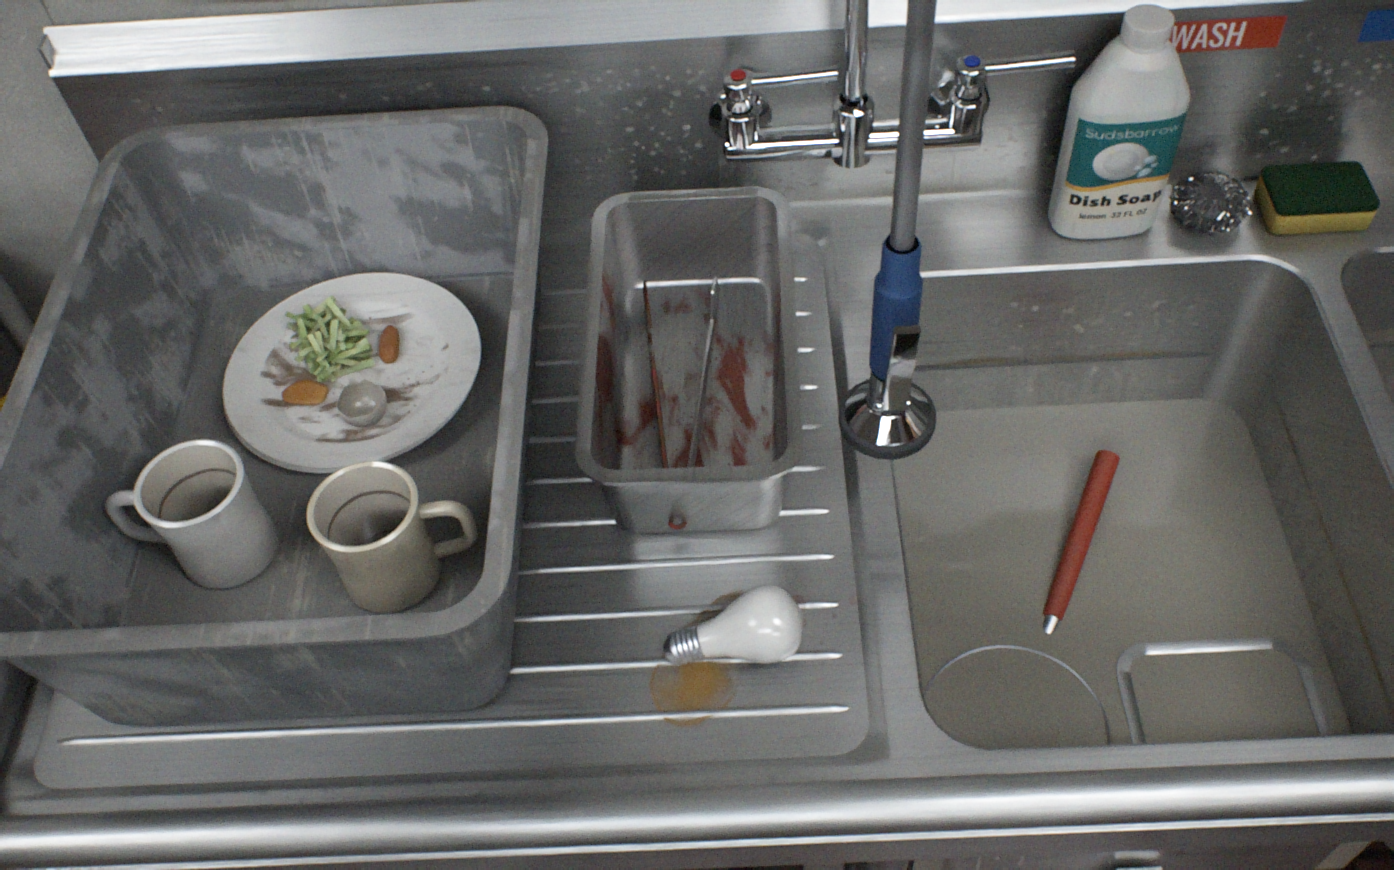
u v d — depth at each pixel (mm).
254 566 1048
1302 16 1129
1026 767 925
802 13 1127
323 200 1186
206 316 1238
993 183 1272
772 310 1203
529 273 1010
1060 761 926
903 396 914
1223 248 1222
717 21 1129
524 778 941
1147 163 1162
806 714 966
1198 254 1219
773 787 898
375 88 1168
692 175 1256
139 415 1105
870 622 1003
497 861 916
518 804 897
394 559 979
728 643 961
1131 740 1149
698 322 1207
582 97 1181
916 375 1336
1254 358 1301
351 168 1162
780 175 1259
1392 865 1767
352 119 1137
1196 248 1224
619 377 1158
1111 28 1134
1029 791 881
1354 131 1231
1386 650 1074
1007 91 1185
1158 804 876
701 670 990
